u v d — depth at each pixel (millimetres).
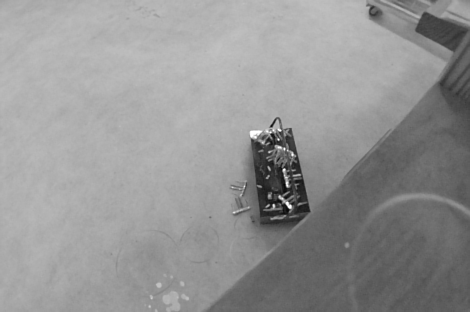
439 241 181
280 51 1721
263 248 1062
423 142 229
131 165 1312
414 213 194
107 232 1131
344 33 1811
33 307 962
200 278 1013
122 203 1203
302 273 178
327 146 1302
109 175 1288
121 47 1881
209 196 1198
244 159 1291
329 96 1480
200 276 1017
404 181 209
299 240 191
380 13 1960
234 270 1023
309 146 1308
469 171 210
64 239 1120
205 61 1709
